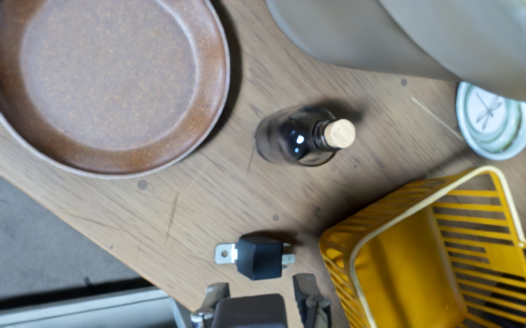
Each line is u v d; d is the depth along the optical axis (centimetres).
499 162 40.4
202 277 30.3
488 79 15.7
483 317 40.2
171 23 28.6
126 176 25.8
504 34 12.7
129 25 27.7
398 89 36.0
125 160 27.1
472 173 28.3
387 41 19.0
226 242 30.9
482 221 32.2
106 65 27.2
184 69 29.0
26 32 25.5
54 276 91.9
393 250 35.9
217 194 30.6
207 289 23.0
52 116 26.2
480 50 14.0
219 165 30.6
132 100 27.8
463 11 12.8
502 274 41.0
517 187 41.4
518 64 13.8
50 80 26.1
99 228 27.8
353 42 22.1
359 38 21.0
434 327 37.5
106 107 27.3
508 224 30.4
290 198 32.7
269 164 32.0
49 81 26.1
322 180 33.6
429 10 13.7
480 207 31.8
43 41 25.9
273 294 13.7
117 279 96.6
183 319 70.2
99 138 27.2
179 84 28.9
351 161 34.5
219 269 30.8
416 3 13.9
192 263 30.1
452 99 38.1
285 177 32.5
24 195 89.4
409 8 14.3
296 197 32.8
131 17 27.7
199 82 29.2
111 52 27.3
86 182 27.4
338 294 32.7
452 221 38.5
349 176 34.5
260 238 30.5
